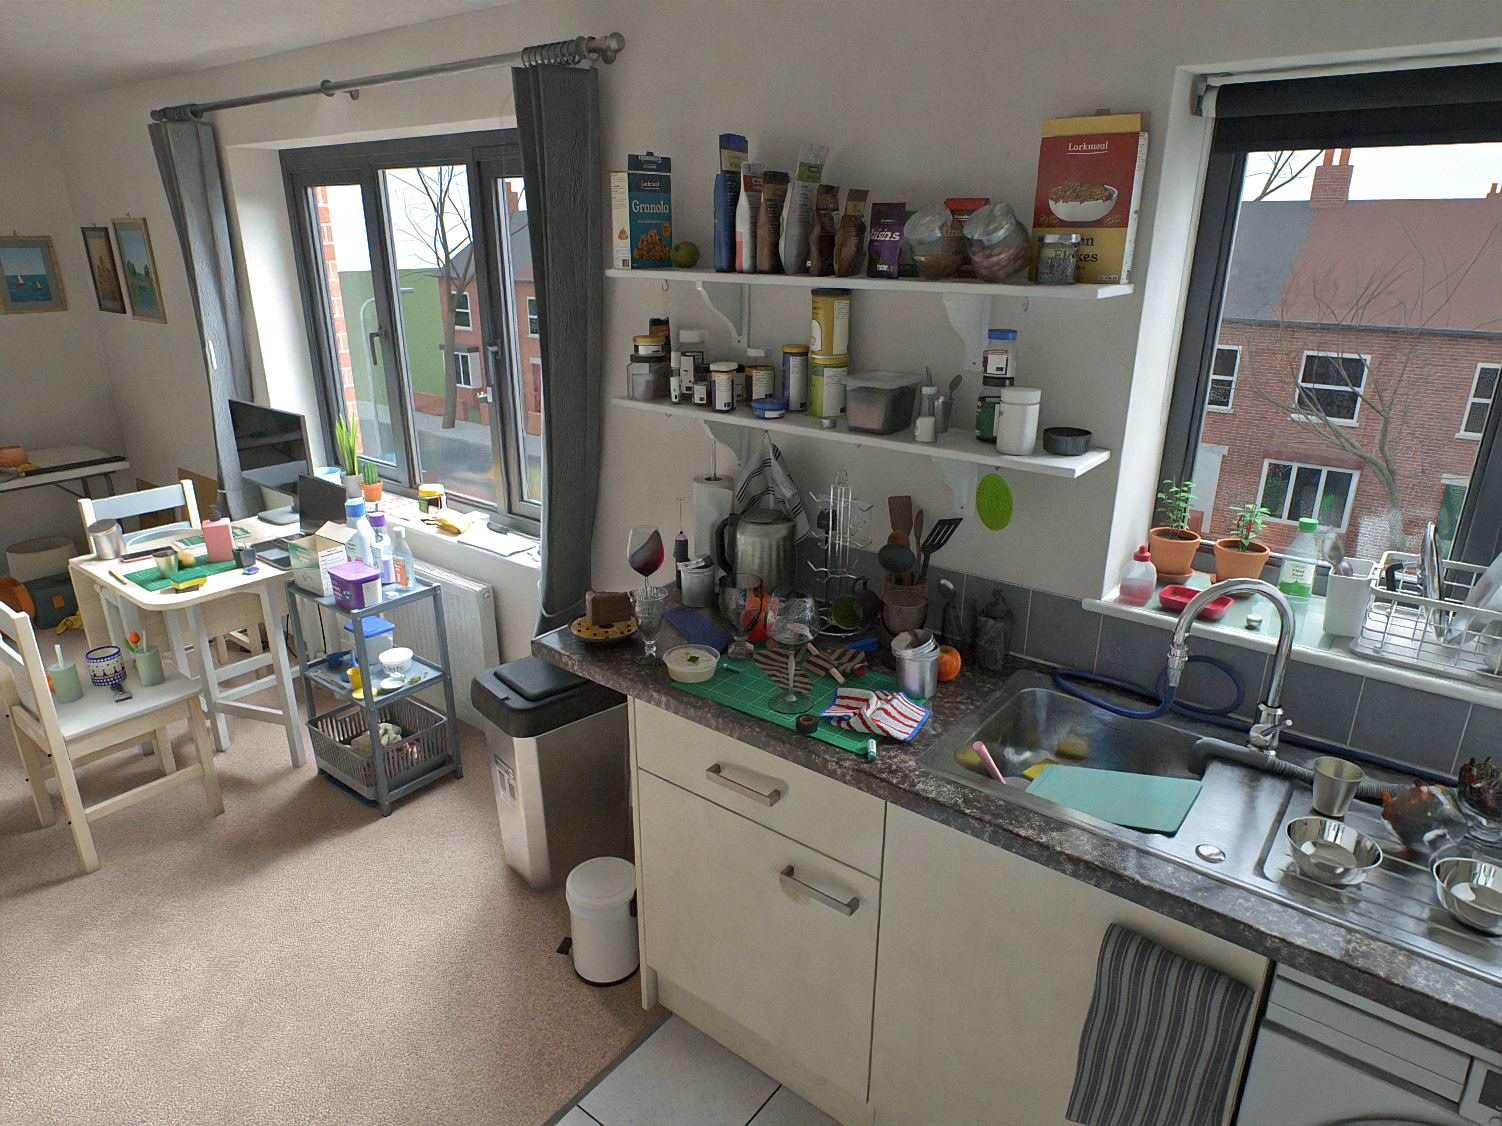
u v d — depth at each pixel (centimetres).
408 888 268.7
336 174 354.2
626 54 227.8
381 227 344.6
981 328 189.6
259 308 378.7
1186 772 175.2
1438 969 118.6
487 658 324.1
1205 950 132.8
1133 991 135.7
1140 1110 139.5
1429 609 157.1
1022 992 154.9
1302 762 163.8
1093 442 183.0
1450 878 132.2
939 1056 170.5
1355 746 167.9
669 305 240.8
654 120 228.0
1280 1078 130.7
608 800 271.2
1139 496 196.8
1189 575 196.8
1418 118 150.6
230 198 365.0
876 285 180.9
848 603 217.8
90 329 482.2
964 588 208.9
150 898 264.7
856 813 167.1
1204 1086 131.7
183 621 343.9
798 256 195.3
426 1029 221.7
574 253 242.1
